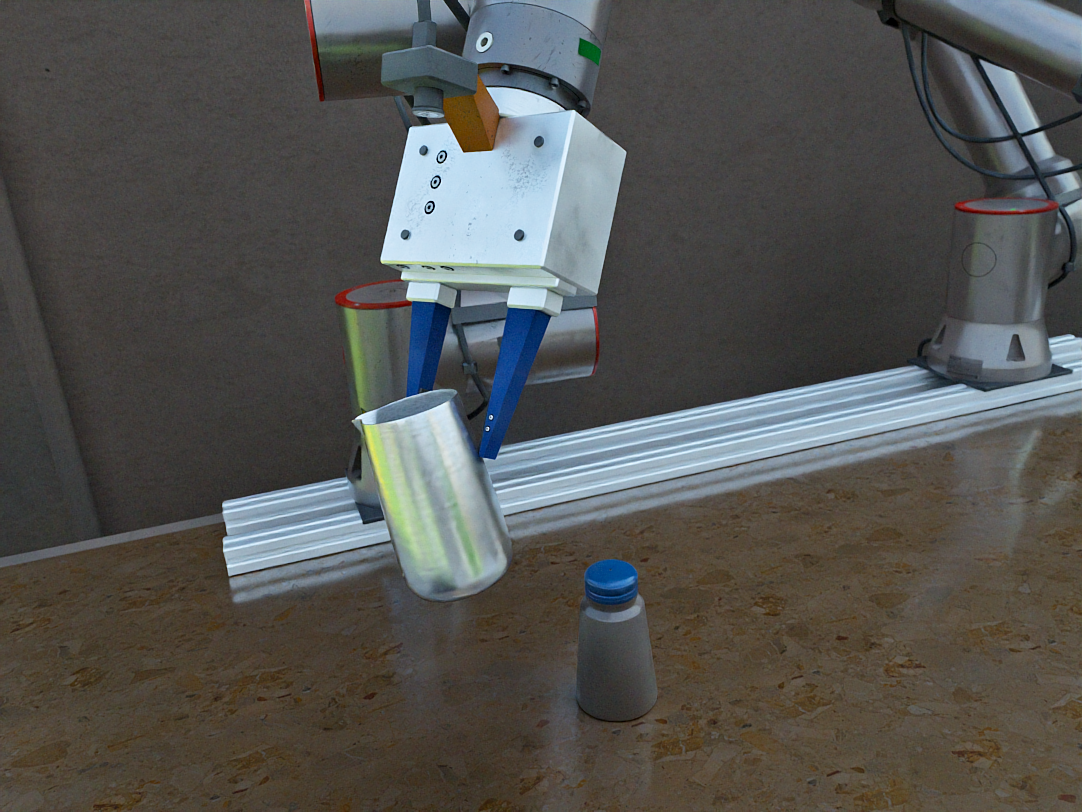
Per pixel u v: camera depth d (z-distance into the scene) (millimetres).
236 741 659
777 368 1794
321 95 591
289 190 1369
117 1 1219
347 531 909
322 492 982
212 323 1390
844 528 889
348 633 778
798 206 1694
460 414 472
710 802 574
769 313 1747
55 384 1304
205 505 1475
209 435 1442
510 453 1046
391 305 853
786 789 580
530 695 684
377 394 888
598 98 1493
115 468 1407
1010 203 1134
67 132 1246
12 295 1157
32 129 1231
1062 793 564
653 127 1543
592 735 638
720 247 1663
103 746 665
